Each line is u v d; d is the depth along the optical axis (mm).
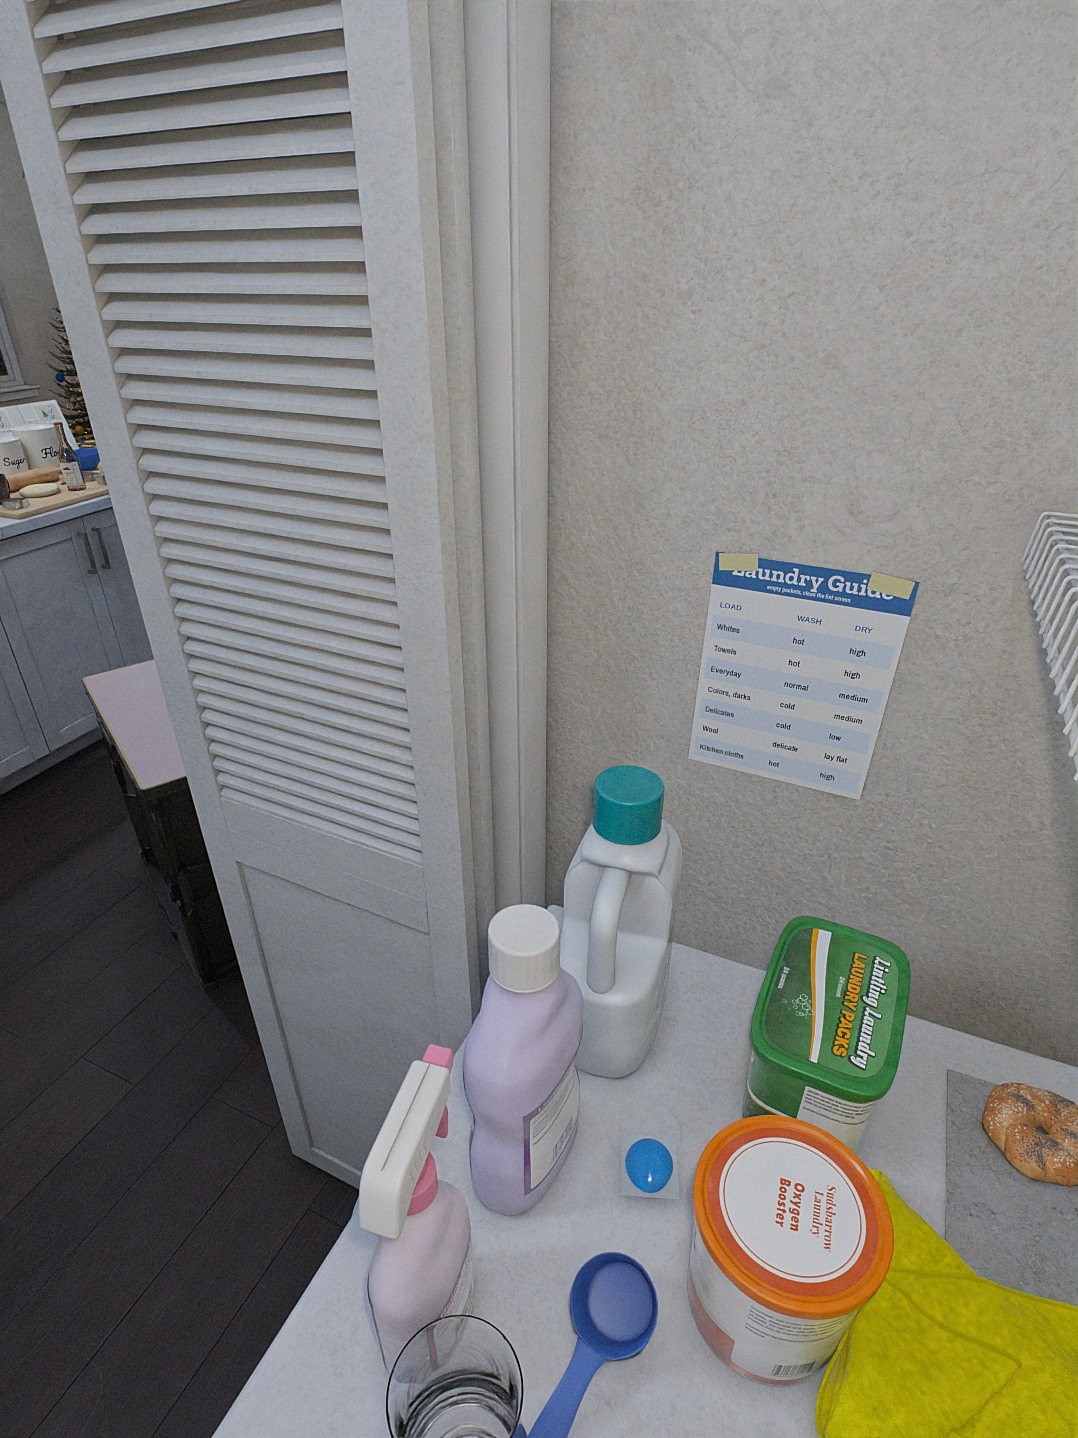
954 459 696
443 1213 480
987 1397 501
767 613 832
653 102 663
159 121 693
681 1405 516
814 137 630
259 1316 1403
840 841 926
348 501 812
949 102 586
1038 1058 745
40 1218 1545
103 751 3042
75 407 6673
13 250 5947
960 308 643
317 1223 1543
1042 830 820
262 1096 1781
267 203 700
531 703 960
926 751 832
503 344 746
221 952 2047
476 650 887
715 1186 516
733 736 918
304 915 1206
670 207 695
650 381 772
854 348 688
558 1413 498
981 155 593
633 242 720
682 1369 533
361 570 832
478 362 764
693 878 1044
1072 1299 565
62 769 2932
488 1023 542
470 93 656
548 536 897
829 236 657
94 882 2396
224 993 2034
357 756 981
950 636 768
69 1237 1515
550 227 743
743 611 842
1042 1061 742
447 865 989
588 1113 698
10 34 713
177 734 1116
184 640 1024
